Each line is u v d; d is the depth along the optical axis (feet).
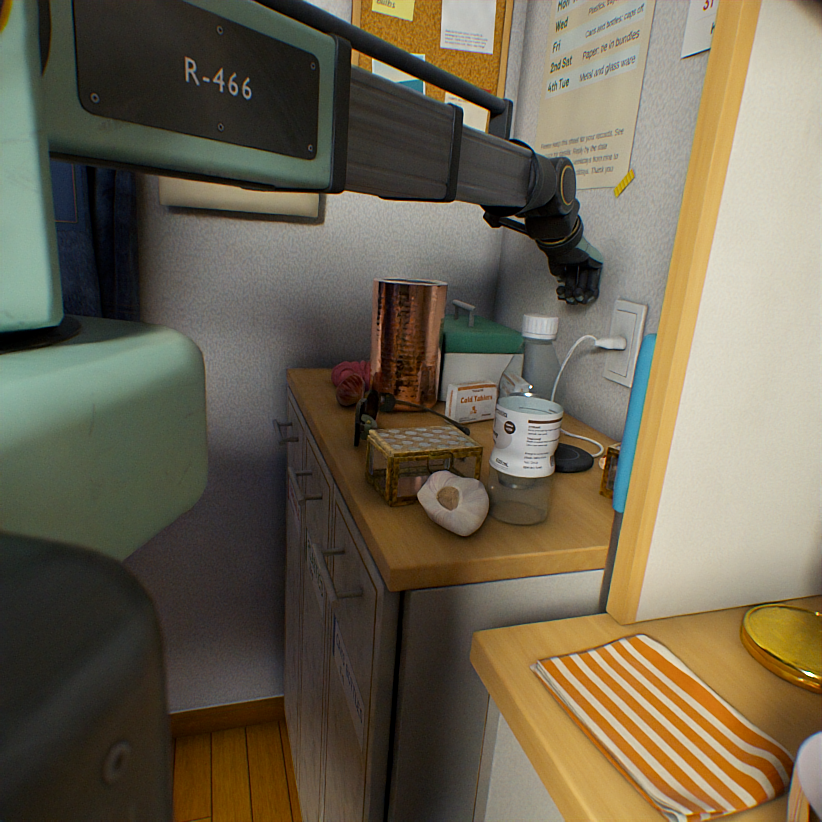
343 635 2.433
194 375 0.968
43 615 0.266
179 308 3.770
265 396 4.090
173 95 1.029
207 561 4.316
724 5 1.118
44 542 0.311
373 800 2.090
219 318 3.857
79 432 0.729
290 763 4.489
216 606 4.440
